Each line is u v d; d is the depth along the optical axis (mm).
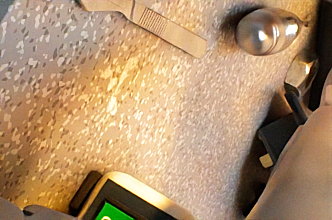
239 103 495
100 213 308
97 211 311
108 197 312
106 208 309
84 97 297
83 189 329
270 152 561
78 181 329
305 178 130
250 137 563
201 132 451
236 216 651
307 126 153
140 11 298
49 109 277
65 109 288
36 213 142
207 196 533
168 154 417
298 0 508
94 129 319
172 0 328
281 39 399
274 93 567
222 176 543
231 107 483
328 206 124
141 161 385
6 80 242
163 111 380
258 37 379
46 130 282
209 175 511
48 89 269
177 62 366
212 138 477
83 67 285
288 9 496
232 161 549
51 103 276
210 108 445
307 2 532
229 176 562
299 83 567
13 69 243
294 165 135
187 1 343
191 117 422
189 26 359
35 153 283
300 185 129
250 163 603
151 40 328
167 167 426
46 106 274
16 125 261
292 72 569
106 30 288
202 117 440
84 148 319
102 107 316
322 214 122
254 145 586
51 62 263
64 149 303
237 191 609
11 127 259
